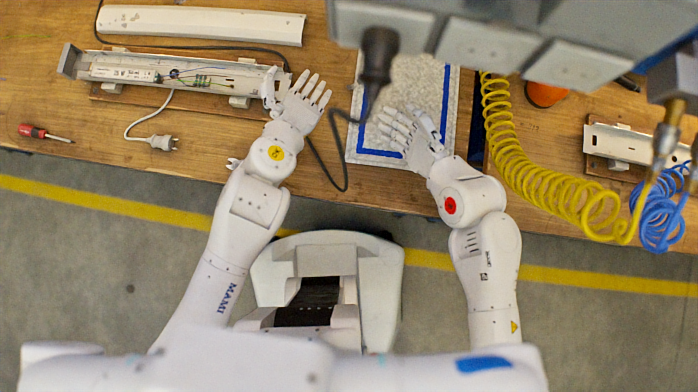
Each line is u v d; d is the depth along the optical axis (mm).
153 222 1843
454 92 970
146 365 333
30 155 1878
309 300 940
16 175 1873
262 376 259
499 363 337
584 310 1783
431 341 1777
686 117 967
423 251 1822
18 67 995
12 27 1011
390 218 1840
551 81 408
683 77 332
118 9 972
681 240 929
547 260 1813
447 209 669
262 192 638
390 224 1837
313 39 992
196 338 281
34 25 1010
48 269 1817
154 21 966
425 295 1800
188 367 258
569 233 935
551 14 306
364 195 948
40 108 980
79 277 1813
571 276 1803
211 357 268
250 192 628
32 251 1828
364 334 1417
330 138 964
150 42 996
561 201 534
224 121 970
